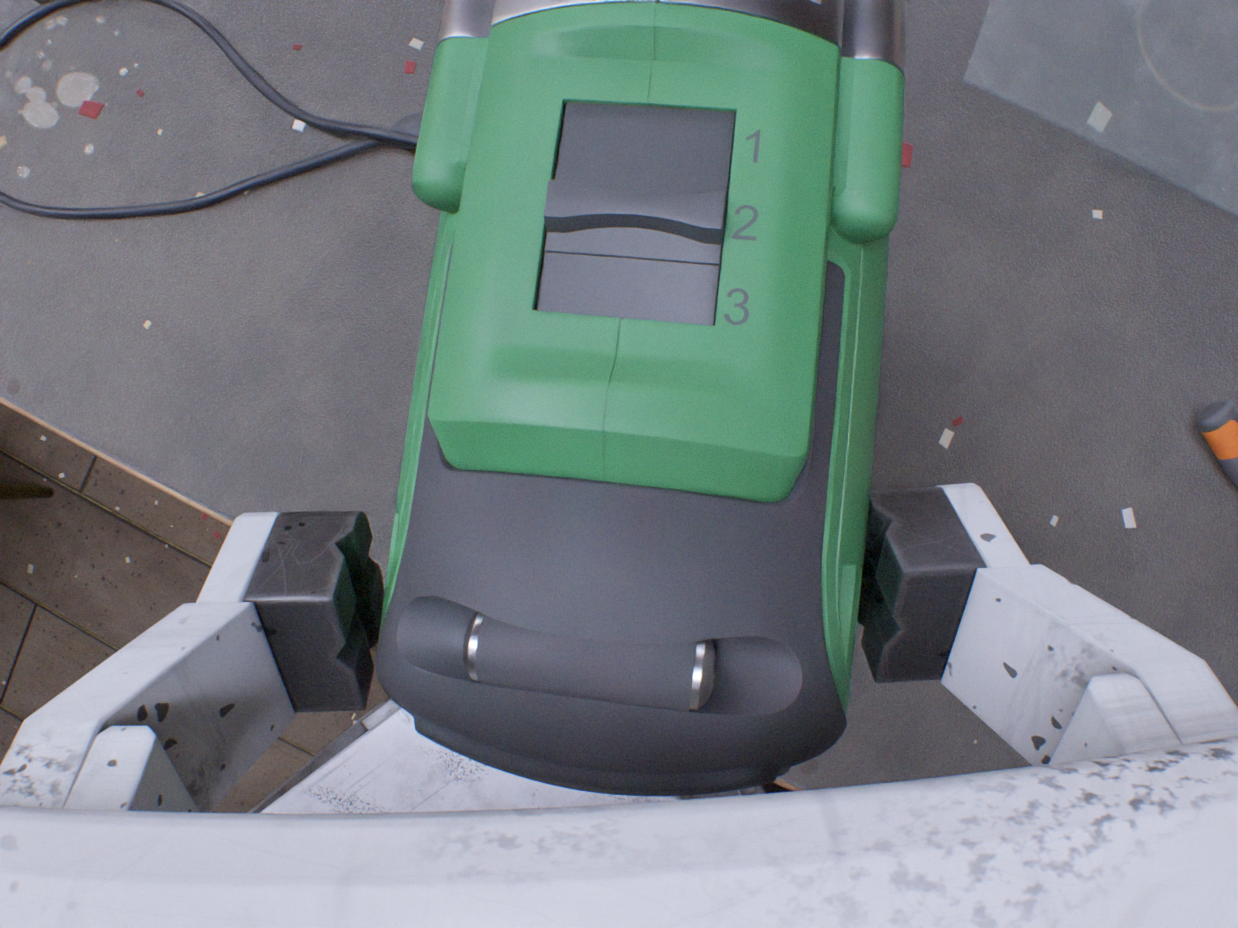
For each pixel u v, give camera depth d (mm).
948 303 407
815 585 84
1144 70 414
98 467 1258
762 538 80
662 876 52
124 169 402
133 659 76
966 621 92
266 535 93
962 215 409
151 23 405
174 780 71
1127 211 411
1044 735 87
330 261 402
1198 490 406
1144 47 414
